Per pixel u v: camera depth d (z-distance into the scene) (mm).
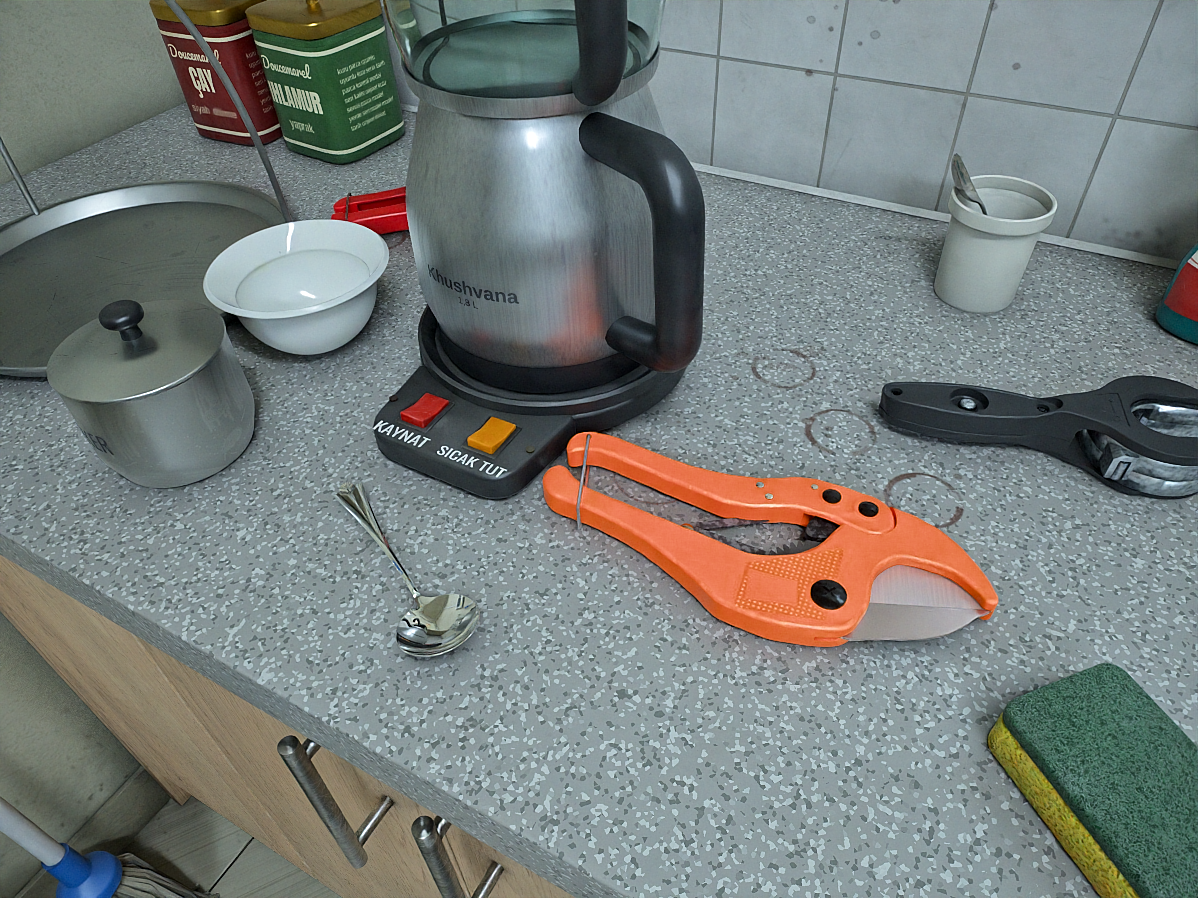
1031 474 471
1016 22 572
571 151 404
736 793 345
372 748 365
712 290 618
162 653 644
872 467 479
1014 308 588
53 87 815
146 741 1001
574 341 462
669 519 456
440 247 441
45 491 488
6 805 869
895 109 646
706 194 728
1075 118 590
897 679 381
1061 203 630
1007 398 476
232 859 1199
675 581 425
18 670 981
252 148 830
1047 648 390
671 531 426
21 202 761
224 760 812
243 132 821
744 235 674
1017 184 571
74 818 1126
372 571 436
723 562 411
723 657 392
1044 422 467
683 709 373
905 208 689
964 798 340
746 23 661
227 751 773
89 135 860
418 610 413
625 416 501
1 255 682
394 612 417
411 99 877
